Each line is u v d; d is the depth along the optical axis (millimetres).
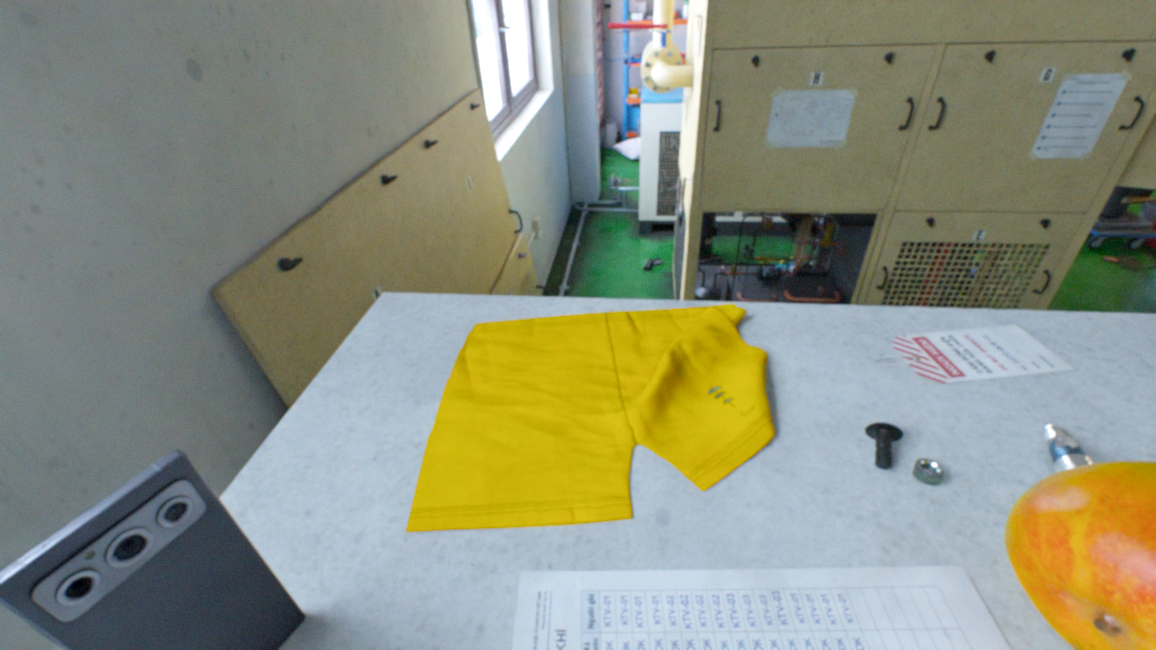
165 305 740
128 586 231
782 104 1937
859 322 568
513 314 613
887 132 1949
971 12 1701
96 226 641
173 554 247
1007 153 1937
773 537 366
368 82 1257
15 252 557
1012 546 301
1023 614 315
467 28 1912
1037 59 1750
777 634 313
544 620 326
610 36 5804
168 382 749
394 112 1391
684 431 449
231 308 824
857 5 1731
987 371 493
